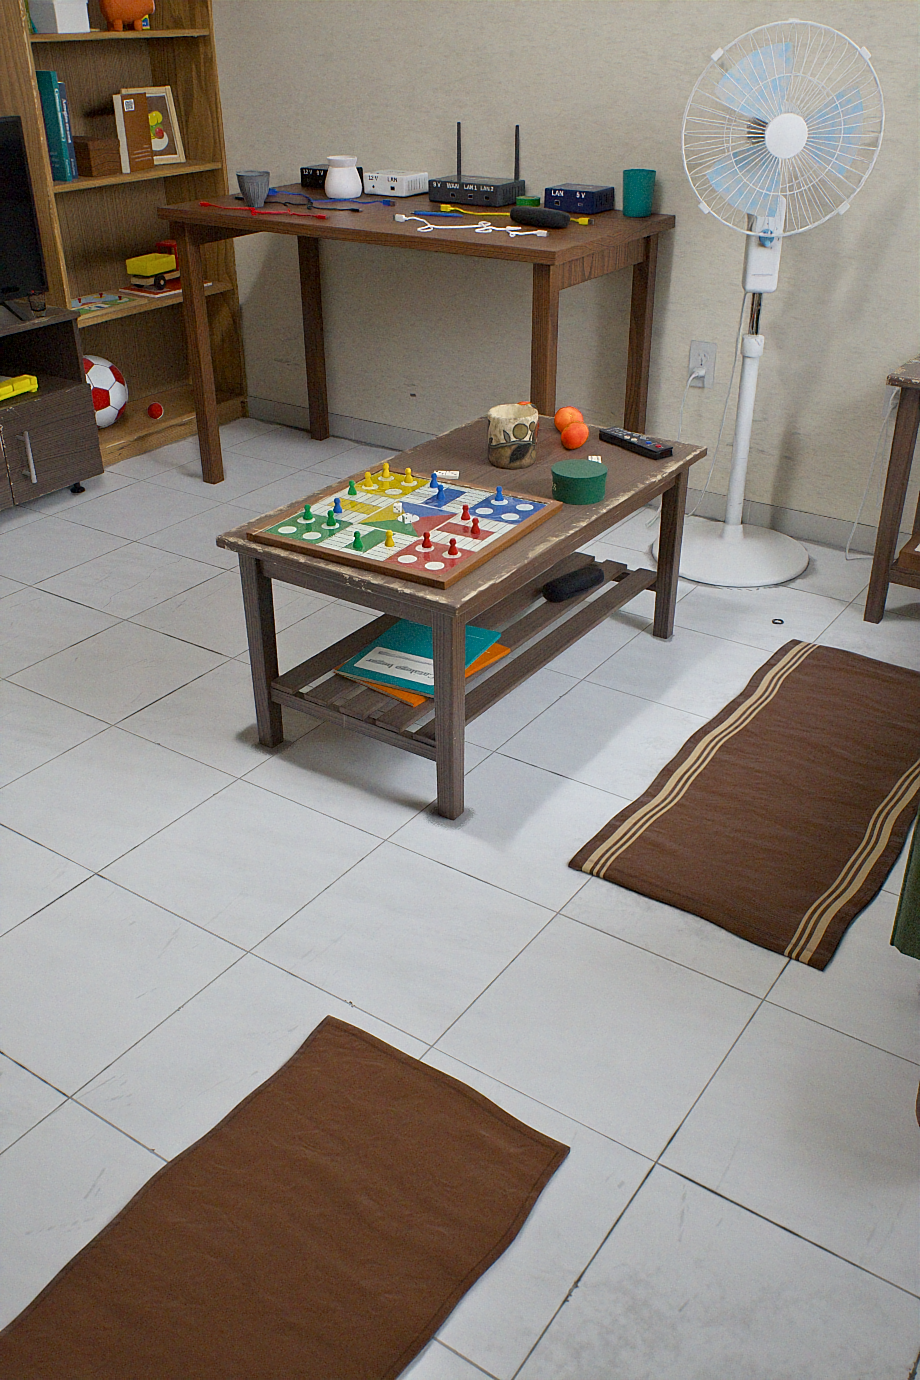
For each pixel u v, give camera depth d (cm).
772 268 268.6
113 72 362.2
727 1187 143.9
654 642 265.1
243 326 396.7
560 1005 170.1
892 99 262.7
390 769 222.4
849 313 285.9
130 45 364.5
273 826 207.4
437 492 223.7
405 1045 163.8
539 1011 169.1
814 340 293.1
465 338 349.7
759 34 272.5
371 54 329.9
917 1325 128.8
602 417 334.6
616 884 193.1
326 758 225.8
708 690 246.6
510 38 305.8
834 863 195.9
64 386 331.8
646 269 302.0
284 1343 127.0
